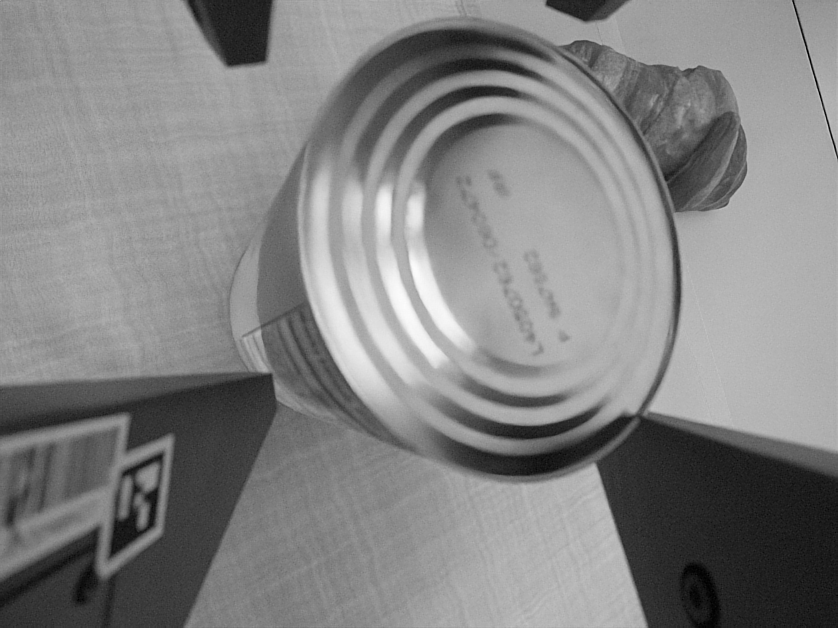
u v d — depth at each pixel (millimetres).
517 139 79
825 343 319
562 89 87
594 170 88
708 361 259
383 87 69
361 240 65
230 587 142
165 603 64
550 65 85
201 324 146
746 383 273
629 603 212
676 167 200
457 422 69
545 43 85
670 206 95
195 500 70
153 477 57
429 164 71
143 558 57
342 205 65
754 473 55
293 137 167
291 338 78
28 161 132
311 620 151
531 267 78
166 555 63
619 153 91
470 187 74
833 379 318
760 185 305
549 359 77
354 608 157
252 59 59
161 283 143
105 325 135
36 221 131
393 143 69
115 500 50
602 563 207
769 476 53
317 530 155
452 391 69
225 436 79
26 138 132
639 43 265
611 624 206
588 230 84
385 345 65
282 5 171
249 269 107
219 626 139
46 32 137
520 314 75
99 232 137
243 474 89
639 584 79
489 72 79
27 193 131
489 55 80
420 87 72
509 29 82
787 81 338
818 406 305
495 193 76
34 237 130
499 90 79
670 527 71
